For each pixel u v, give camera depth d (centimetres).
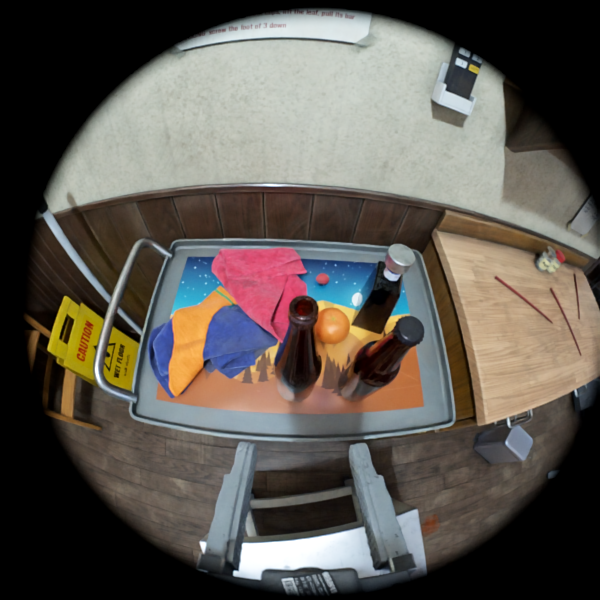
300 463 100.5
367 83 30.2
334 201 53.2
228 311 44.6
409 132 37.9
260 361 44.0
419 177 46.7
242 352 41.9
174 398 38.5
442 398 43.4
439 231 57.3
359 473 13.3
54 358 92.7
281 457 101.1
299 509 88.6
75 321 68.9
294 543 34.3
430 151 41.0
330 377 43.9
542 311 49.4
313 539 35.2
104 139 31.1
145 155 37.9
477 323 45.2
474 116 32.2
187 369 38.4
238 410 39.3
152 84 25.1
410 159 43.2
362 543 35.0
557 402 120.3
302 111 35.2
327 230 60.8
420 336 23.0
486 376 39.6
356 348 47.1
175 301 47.8
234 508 9.9
